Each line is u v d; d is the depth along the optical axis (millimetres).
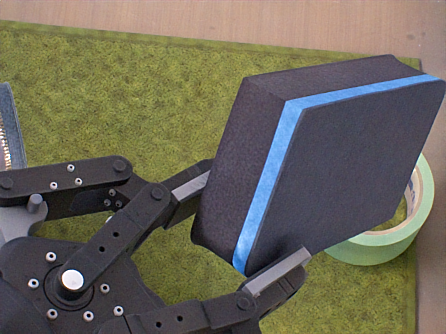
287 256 446
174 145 917
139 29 963
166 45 953
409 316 868
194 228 453
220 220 445
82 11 968
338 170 472
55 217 443
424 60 960
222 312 419
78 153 912
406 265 884
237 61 949
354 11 976
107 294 408
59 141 915
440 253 893
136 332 393
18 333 358
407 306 871
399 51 963
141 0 974
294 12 974
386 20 974
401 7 980
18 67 940
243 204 437
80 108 927
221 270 877
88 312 399
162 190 441
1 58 942
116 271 414
